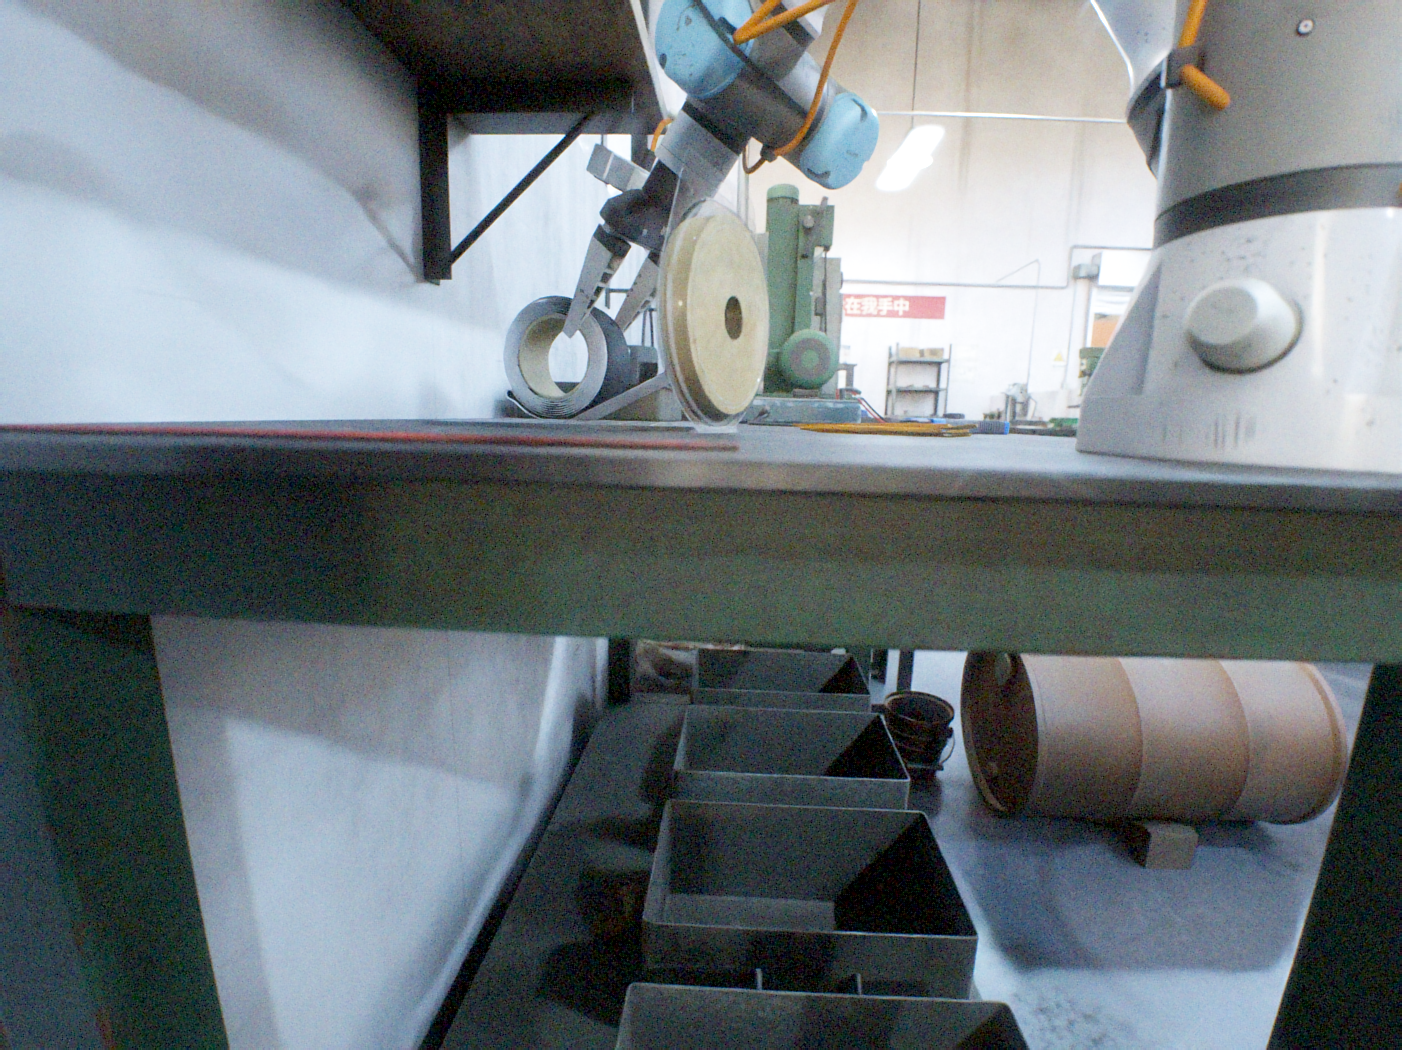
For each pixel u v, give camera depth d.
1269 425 0.179
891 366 7.853
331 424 0.327
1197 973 0.862
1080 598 0.171
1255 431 0.181
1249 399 0.182
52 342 0.279
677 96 2.540
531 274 0.924
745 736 1.046
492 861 0.845
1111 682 1.101
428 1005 0.666
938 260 7.598
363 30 0.498
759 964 0.589
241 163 0.384
